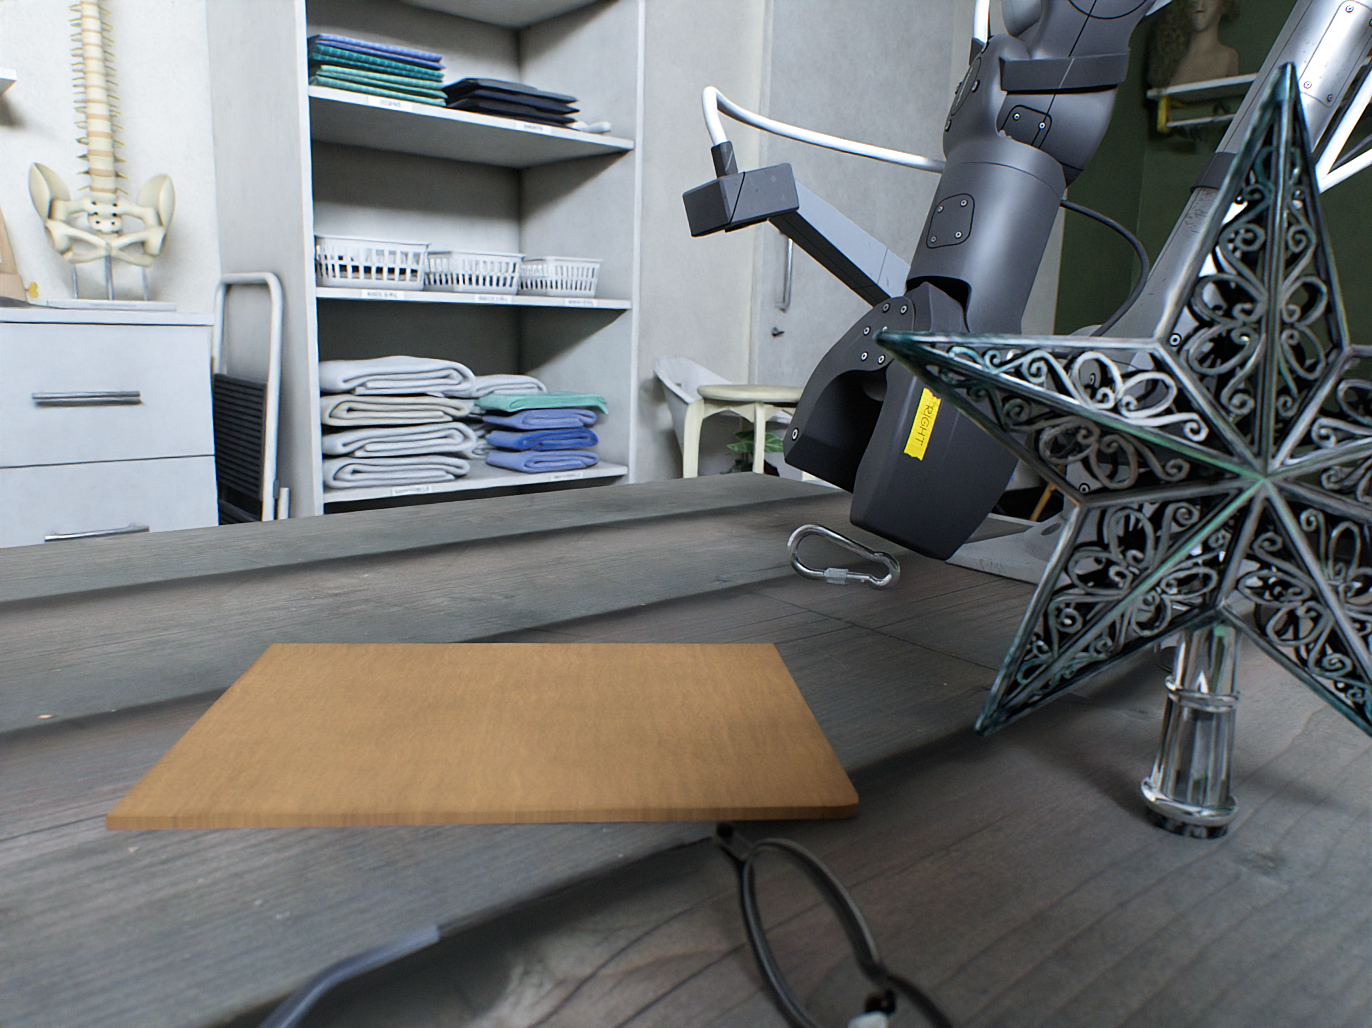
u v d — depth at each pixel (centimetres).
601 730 34.1
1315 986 22.5
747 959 22.8
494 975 22.0
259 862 26.2
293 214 193.1
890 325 52.2
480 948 22.9
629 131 236.6
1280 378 461.4
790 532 69.0
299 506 206.2
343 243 196.5
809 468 59.3
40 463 180.4
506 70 267.0
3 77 184.1
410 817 28.2
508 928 23.7
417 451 214.6
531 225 272.1
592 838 27.9
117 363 185.7
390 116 204.9
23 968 21.8
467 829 28.2
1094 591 28.3
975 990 22.0
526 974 22.1
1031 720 37.2
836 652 44.2
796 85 330.3
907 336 28.4
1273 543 29.4
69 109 209.5
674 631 46.5
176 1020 20.3
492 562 58.2
